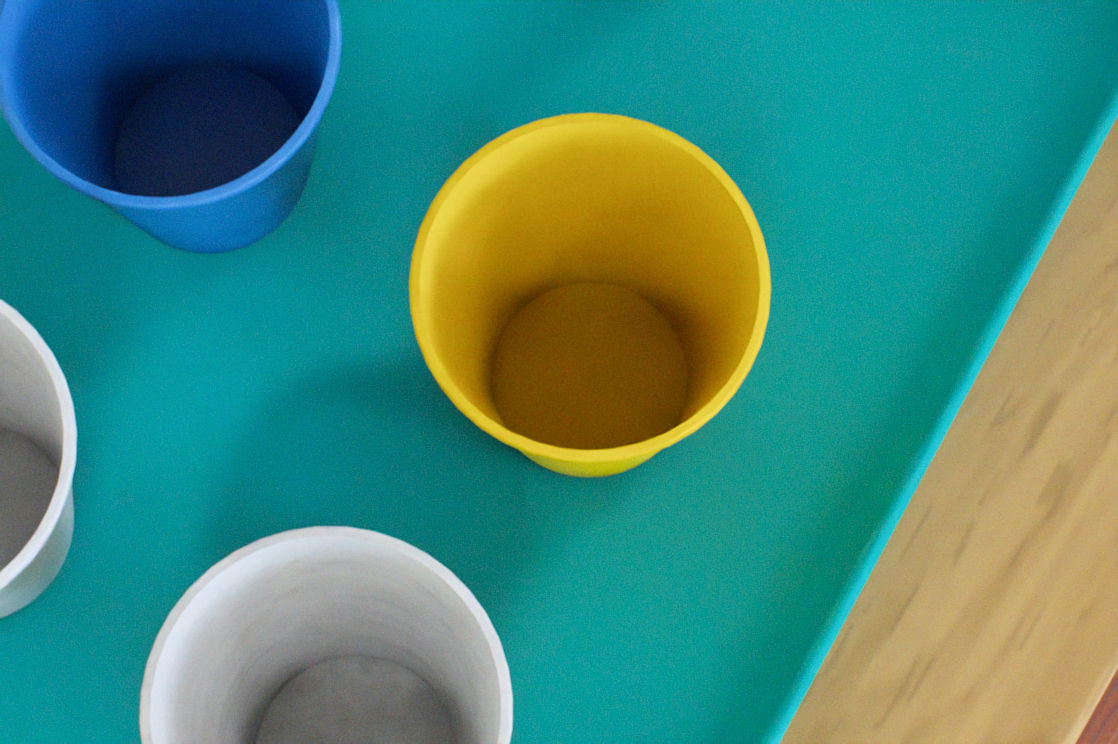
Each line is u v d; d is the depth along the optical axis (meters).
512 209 0.638
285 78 0.687
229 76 0.698
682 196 0.628
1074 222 0.693
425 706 0.663
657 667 0.666
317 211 0.692
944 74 0.698
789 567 0.668
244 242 0.683
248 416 0.681
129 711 0.666
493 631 0.588
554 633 0.668
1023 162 0.688
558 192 0.640
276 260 0.689
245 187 0.610
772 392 0.680
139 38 0.678
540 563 0.672
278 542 0.592
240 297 0.687
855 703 0.668
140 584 0.672
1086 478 0.679
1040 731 0.666
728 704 0.660
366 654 0.665
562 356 0.681
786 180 0.692
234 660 0.629
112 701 0.666
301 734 0.662
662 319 0.683
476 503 0.675
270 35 0.674
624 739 0.663
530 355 0.681
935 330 0.678
